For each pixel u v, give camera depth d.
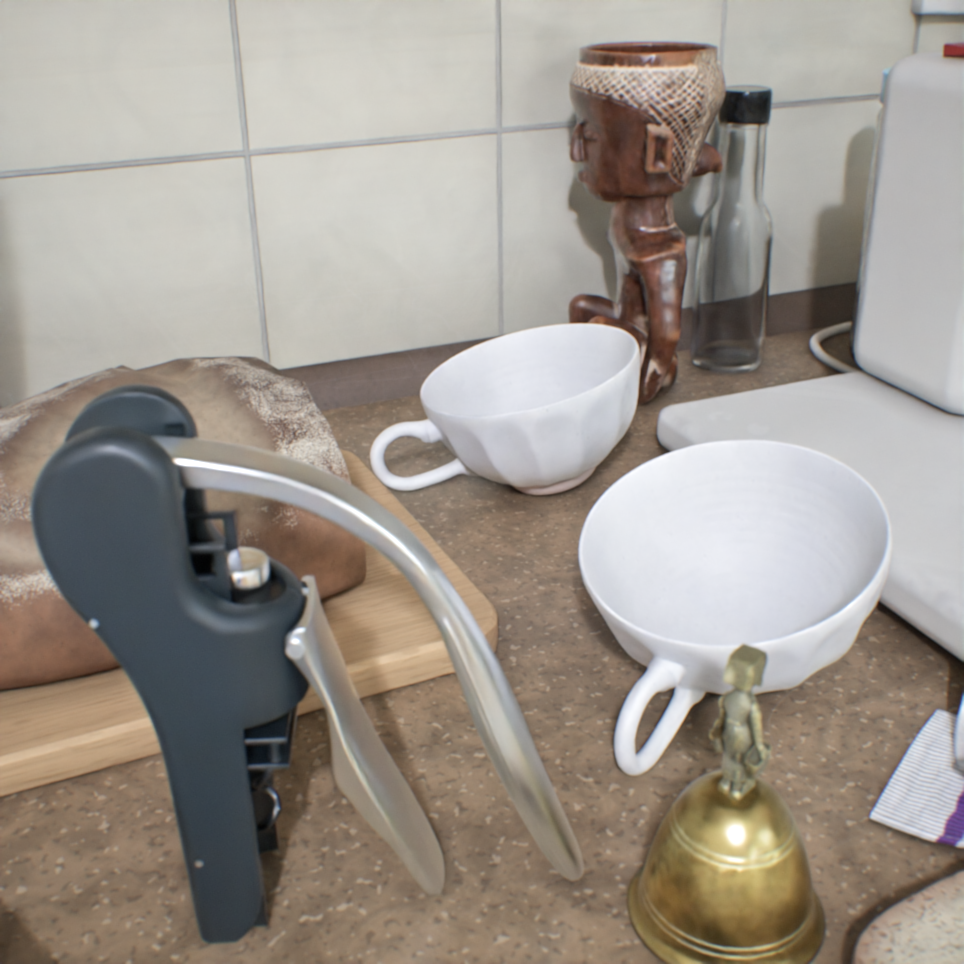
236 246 0.680
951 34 0.809
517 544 0.567
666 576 0.480
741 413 0.628
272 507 0.454
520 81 0.706
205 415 0.471
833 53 0.780
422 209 0.714
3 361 0.656
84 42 0.610
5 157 0.617
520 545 0.566
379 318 0.731
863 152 0.819
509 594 0.526
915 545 0.497
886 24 0.787
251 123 0.657
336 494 0.310
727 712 0.326
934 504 0.531
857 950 0.331
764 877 0.331
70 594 0.301
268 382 0.489
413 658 0.460
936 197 0.590
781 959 0.337
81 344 0.668
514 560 0.553
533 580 0.537
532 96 0.713
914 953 0.329
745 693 0.323
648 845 0.385
